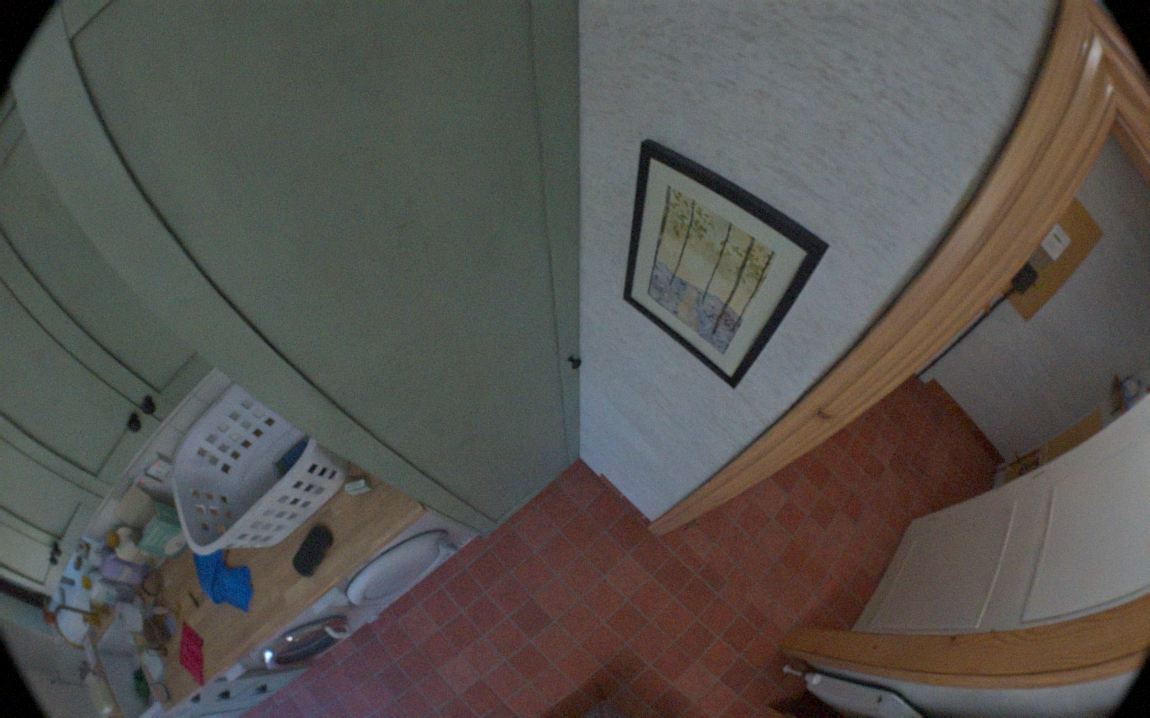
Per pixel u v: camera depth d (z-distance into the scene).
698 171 0.406
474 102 0.384
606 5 0.332
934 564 1.182
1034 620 0.406
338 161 0.320
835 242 0.344
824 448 1.941
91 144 0.089
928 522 1.470
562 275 0.762
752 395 0.618
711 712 1.281
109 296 0.294
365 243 0.414
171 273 0.231
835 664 0.994
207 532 0.679
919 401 2.066
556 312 0.842
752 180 0.378
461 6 0.278
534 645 1.489
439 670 1.399
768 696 1.292
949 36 0.120
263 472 0.970
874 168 0.259
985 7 0.073
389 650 1.426
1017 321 1.294
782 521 1.753
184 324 0.270
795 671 1.274
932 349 0.298
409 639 1.467
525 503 1.789
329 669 1.327
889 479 1.817
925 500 1.722
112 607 0.551
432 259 0.513
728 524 1.763
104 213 0.136
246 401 0.957
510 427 1.092
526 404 1.067
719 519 1.778
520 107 0.432
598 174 0.566
